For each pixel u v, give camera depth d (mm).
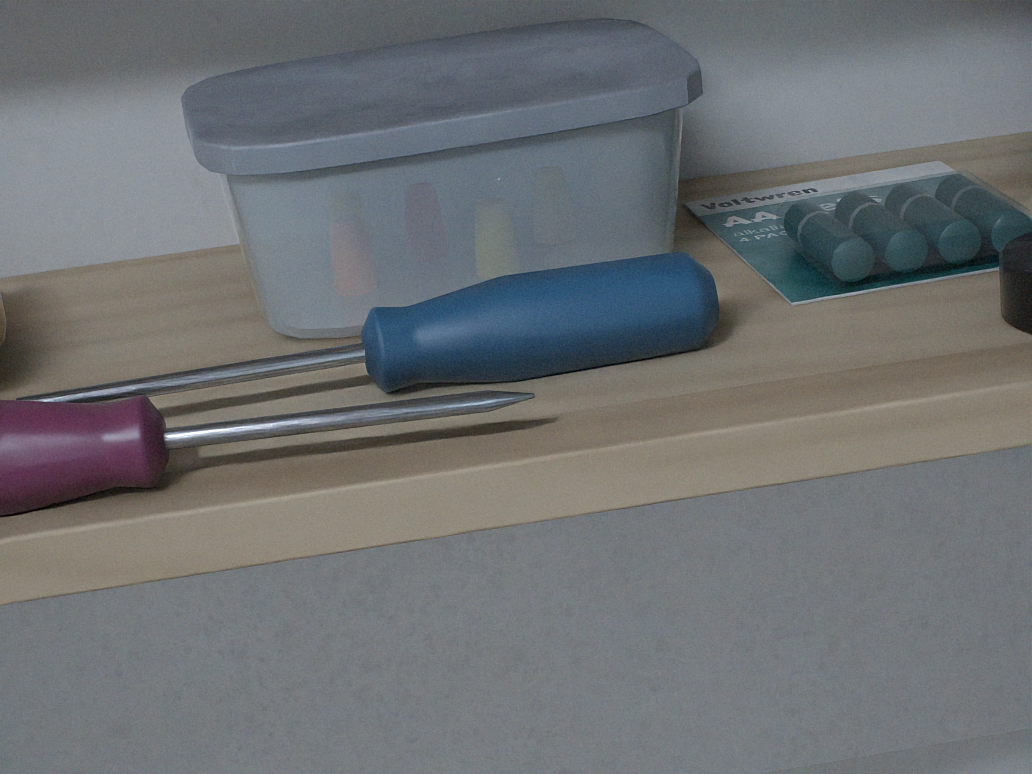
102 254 810
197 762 883
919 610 903
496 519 603
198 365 695
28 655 858
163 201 807
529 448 604
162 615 860
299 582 863
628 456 602
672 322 647
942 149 829
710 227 767
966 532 895
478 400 601
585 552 875
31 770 874
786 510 881
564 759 904
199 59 791
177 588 857
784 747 916
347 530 598
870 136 834
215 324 730
